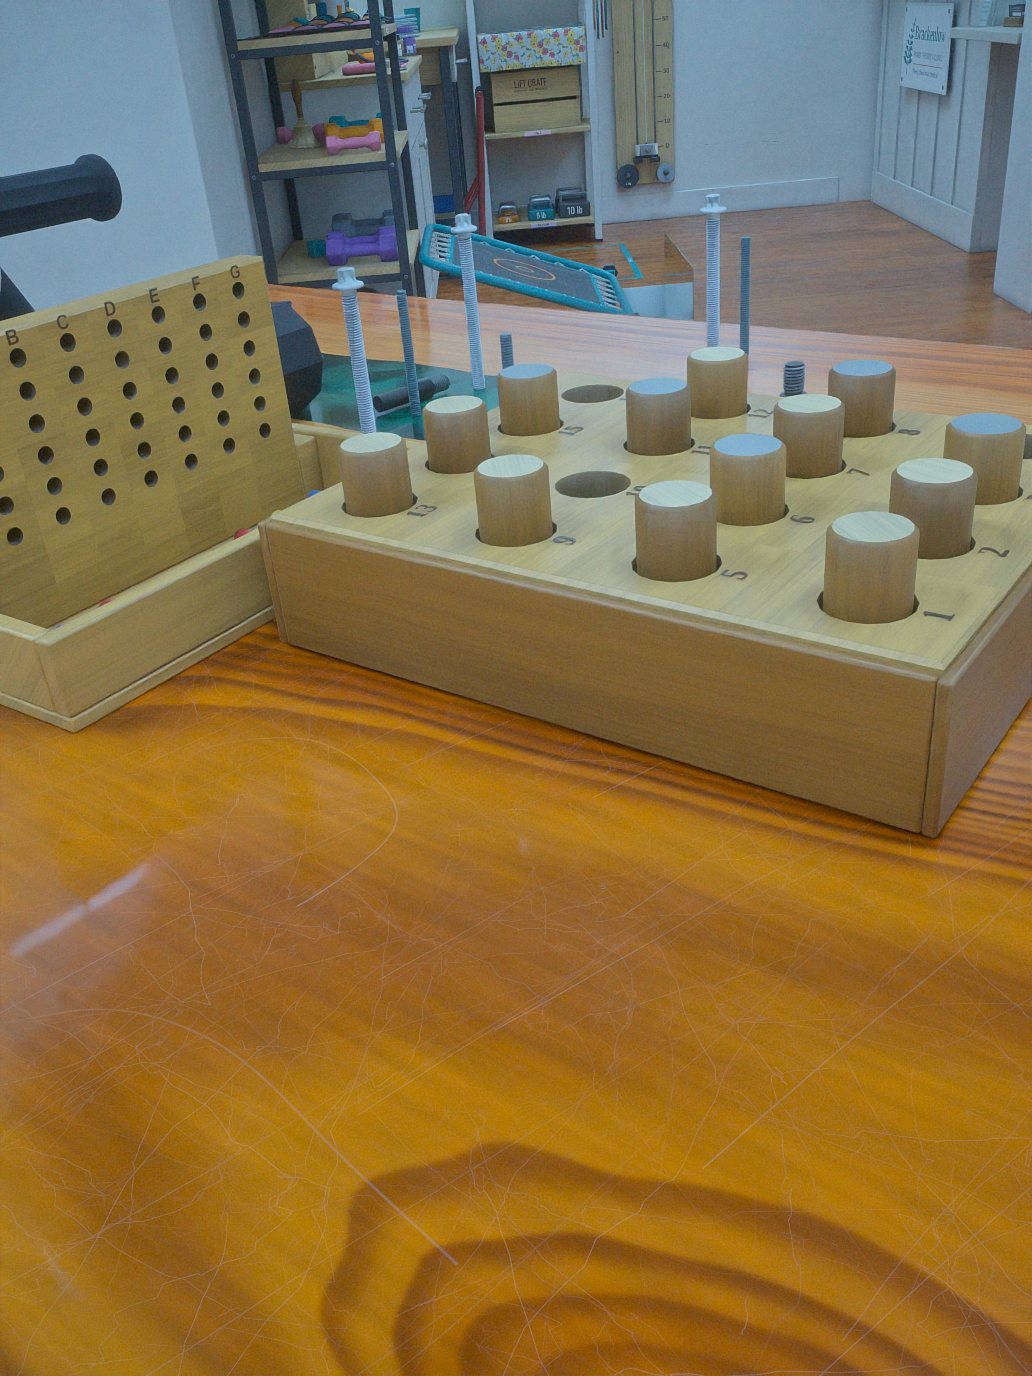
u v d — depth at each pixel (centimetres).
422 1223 24.6
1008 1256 22.9
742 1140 25.7
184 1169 26.2
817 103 545.2
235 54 281.3
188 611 45.7
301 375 70.8
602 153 553.0
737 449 39.8
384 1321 22.8
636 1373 21.6
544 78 501.5
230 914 33.5
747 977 29.8
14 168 251.9
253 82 318.6
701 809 35.9
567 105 507.1
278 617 46.6
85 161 80.7
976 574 35.7
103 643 42.8
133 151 250.9
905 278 423.1
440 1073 27.9
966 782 34.8
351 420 72.4
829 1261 23.1
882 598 33.3
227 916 33.4
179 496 52.9
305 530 43.7
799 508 41.1
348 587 43.3
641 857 34.2
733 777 36.8
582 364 78.9
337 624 44.6
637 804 36.4
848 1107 26.2
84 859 36.3
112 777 40.1
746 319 76.0
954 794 33.9
